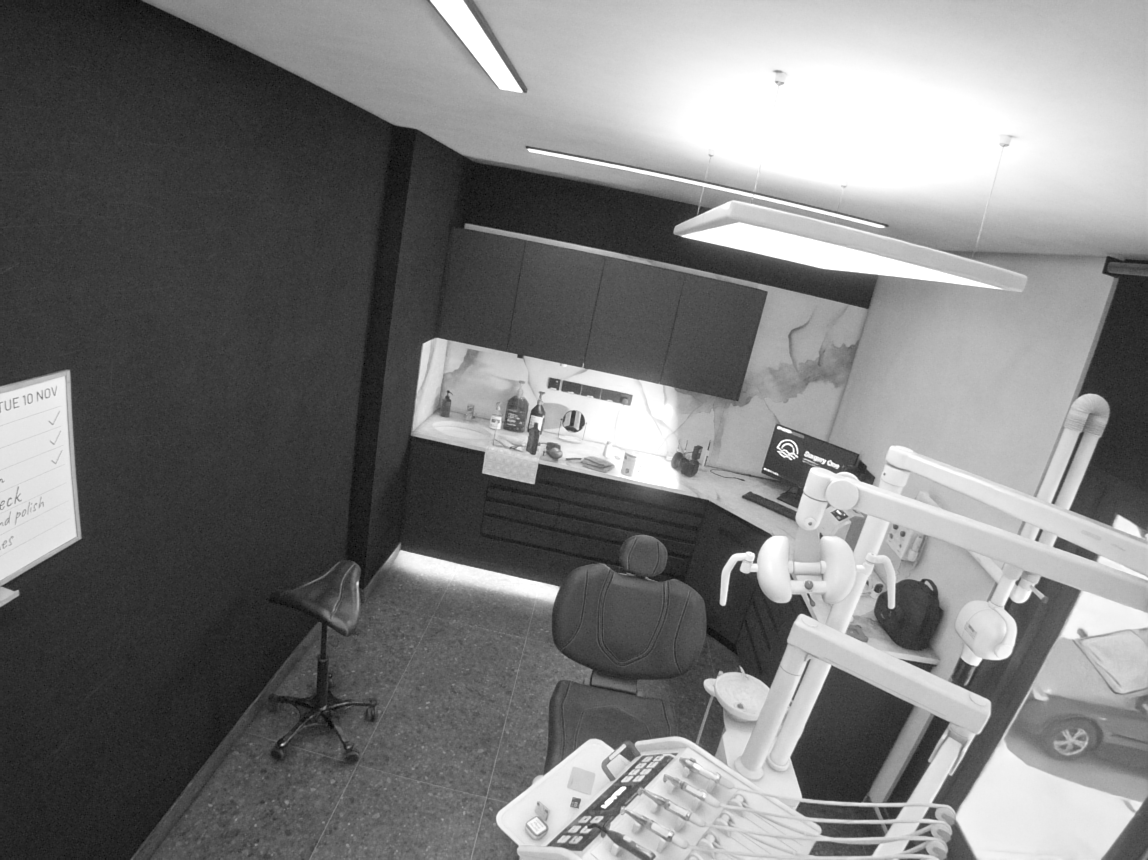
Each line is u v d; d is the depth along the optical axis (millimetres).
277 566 2681
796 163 1917
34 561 1292
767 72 1116
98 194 1287
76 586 1460
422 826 2347
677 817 1264
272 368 2301
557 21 1077
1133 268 1773
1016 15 639
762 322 4210
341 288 2761
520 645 3621
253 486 2335
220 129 1663
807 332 4199
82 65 1136
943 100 1006
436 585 4047
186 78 1465
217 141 1665
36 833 1368
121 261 1415
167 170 1495
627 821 1234
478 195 4159
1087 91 771
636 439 4531
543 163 3430
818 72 1046
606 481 4049
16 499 1218
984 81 867
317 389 2743
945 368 3004
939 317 3151
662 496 4007
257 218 1971
